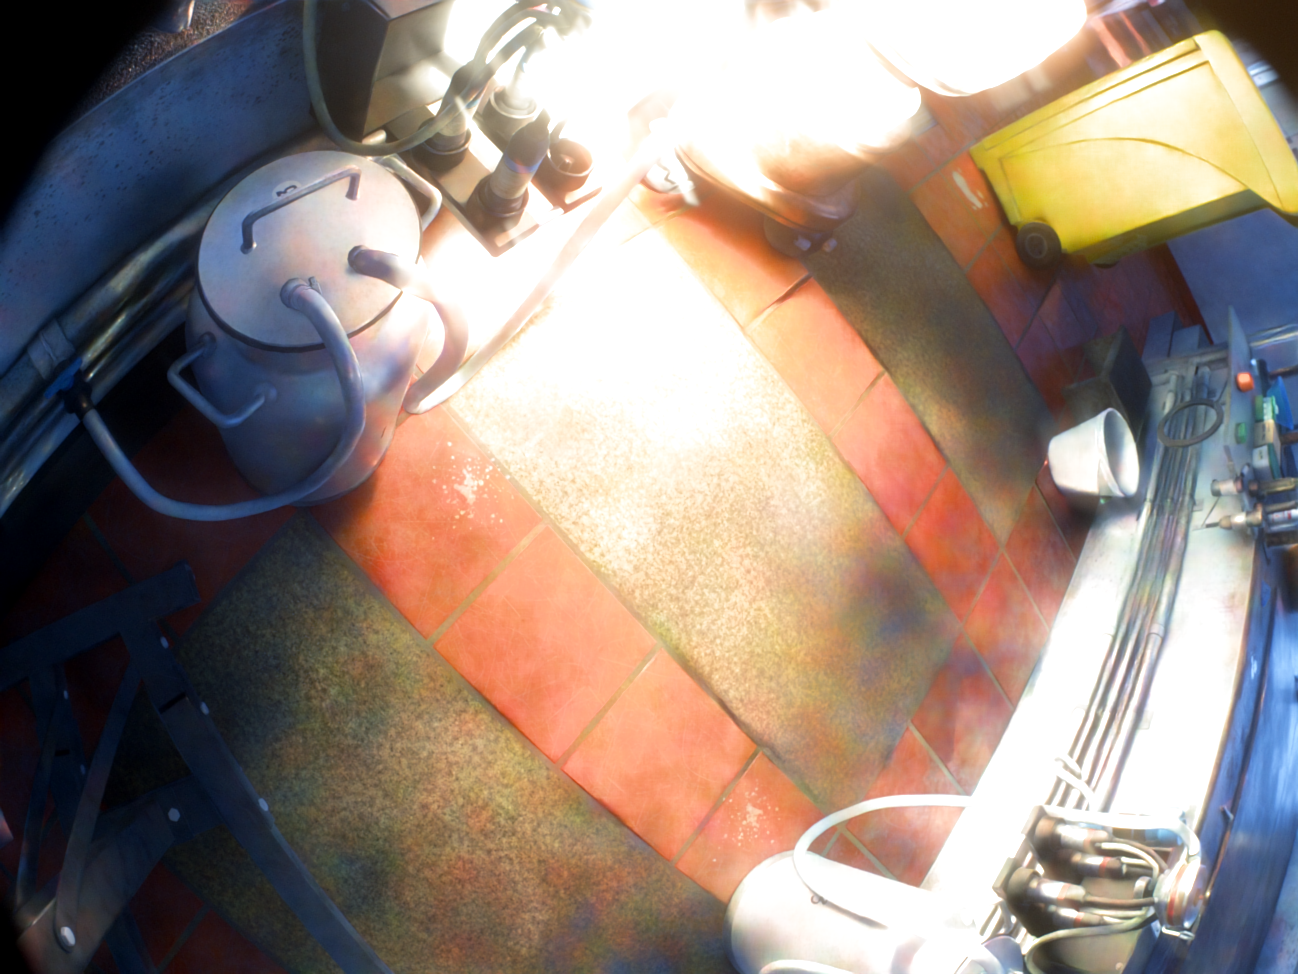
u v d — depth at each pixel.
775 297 1.630
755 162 1.291
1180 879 0.883
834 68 1.042
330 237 0.563
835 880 1.276
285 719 1.023
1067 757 1.514
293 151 0.670
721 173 1.313
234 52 0.442
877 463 1.738
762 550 1.532
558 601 1.294
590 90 1.031
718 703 1.444
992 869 1.566
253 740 0.988
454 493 1.214
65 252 0.455
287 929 0.962
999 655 1.929
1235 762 1.317
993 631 1.922
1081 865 1.172
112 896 0.479
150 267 0.585
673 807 1.366
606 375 1.386
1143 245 2.291
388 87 0.719
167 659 0.814
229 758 0.864
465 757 1.176
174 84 0.407
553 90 0.562
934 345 1.924
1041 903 1.160
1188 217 1.887
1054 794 1.546
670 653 1.400
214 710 0.958
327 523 1.094
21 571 0.726
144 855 0.628
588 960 1.238
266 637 1.021
